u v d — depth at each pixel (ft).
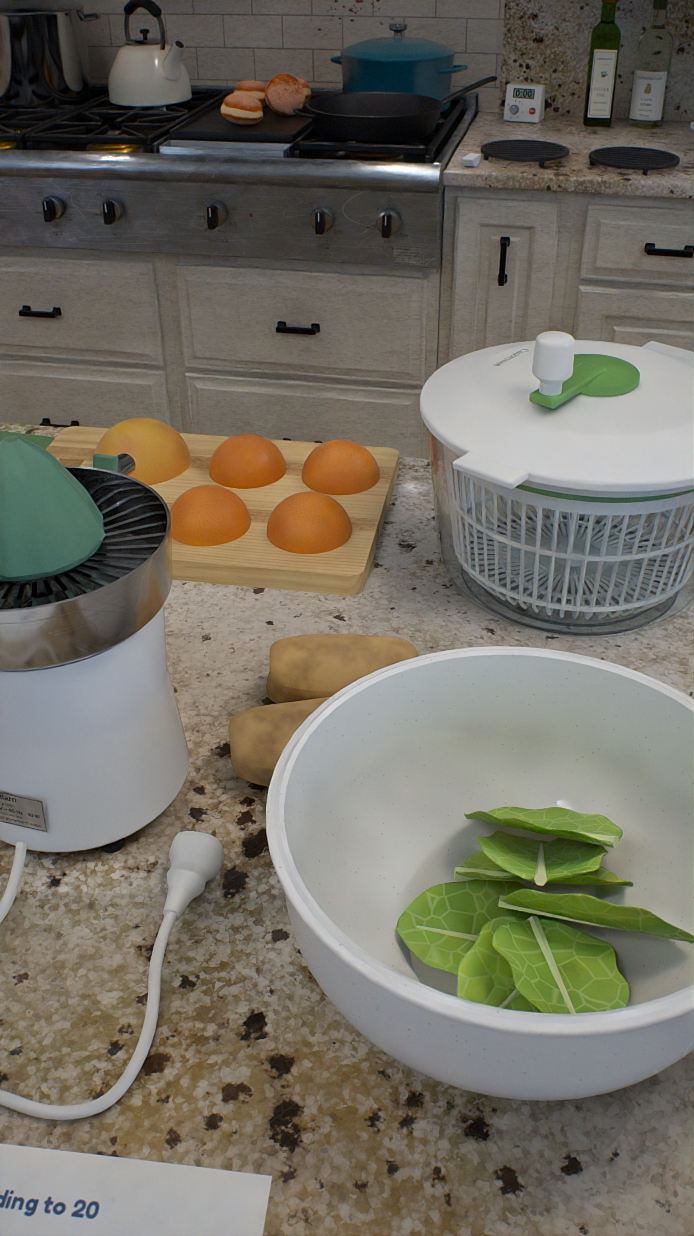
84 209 7.468
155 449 3.318
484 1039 1.470
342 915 1.950
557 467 2.421
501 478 2.403
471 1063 1.517
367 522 3.134
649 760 2.062
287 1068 1.798
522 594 2.744
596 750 2.132
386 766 2.125
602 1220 1.586
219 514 3.025
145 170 7.153
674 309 7.161
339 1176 1.647
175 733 2.233
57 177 7.346
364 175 6.891
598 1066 1.498
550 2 7.993
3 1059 1.811
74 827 2.108
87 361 8.375
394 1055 1.621
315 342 7.827
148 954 1.989
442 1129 1.708
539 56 8.222
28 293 8.066
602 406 2.568
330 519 2.999
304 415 8.183
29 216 7.578
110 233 7.531
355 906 1.983
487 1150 1.679
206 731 2.495
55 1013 1.886
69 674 1.912
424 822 2.147
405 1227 1.582
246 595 2.949
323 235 7.236
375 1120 1.722
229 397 8.226
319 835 1.992
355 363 7.857
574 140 7.665
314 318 7.723
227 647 2.758
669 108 8.241
